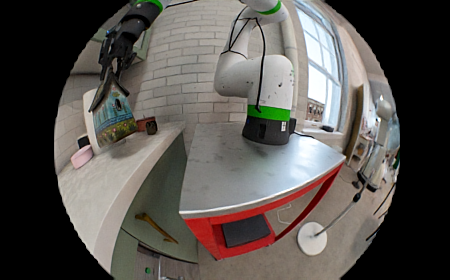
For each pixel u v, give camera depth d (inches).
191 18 12.01
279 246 20.71
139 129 15.20
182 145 23.51
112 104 4.33
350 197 26.28
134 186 5.11
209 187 4.70
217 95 24.07
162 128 16.93
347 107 33.89
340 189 35.47
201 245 22.74
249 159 7.19
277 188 4.54
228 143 9.82
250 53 20.04
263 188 4.62
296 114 29.95
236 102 25.61
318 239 16.35
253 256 19.08
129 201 4.14
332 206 28.03
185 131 26.50
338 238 11.75
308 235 19.95
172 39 14.64
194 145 9.23
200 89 22.68
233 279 11.81
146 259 3.25
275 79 7.38
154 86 19.63
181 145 22.64
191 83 21.60
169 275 4.08
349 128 43.17
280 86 7.56
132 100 19.27
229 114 26.70
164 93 21.14
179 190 17.93
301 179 4.95
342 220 17.97
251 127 10.52
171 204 12.92
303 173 5.43
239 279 11.70
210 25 14.49
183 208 3.46
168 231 9.33
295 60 17.63
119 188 3.68
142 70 16.53
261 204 4.19
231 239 17.48
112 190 3.30
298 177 5.14
